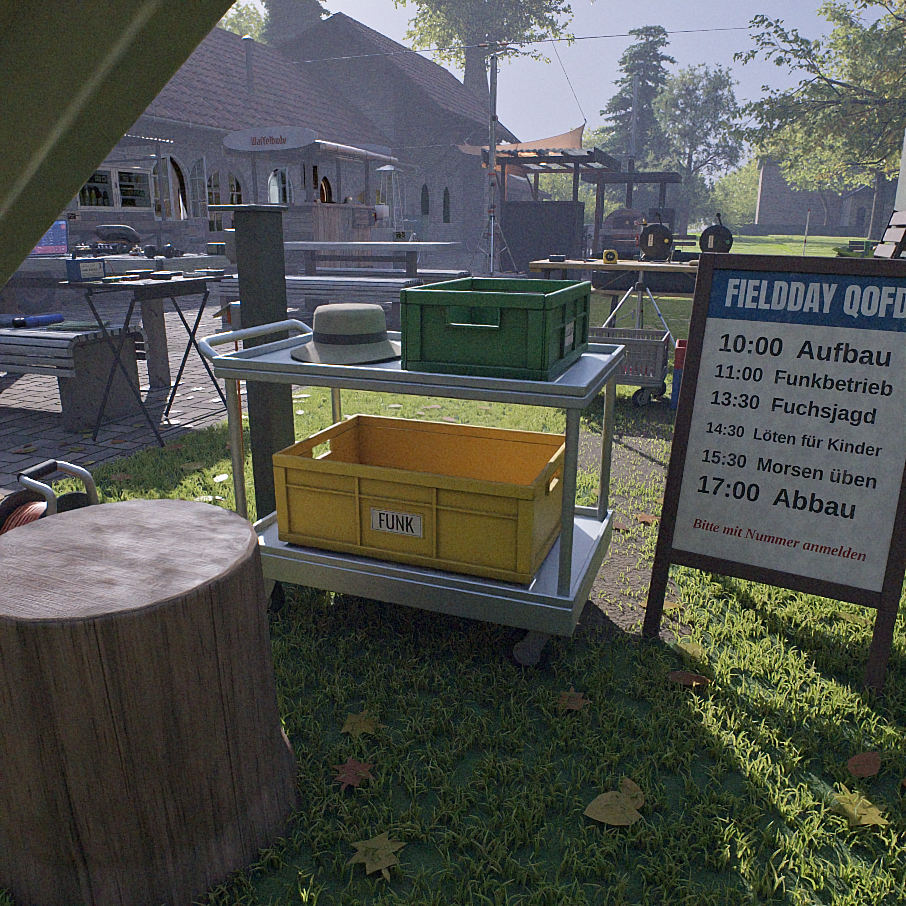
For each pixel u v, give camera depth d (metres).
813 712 1.373
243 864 1.032
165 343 4.228
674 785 1.217
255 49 19.442
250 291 1.970
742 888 1.016
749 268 1.546
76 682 0.868
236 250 1.951
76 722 0.882
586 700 1.412
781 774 1.238
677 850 1.061
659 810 1.163
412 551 1.562
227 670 0.989
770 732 1.346
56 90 0.119
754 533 1.551
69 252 4.261
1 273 0.159
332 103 20.683
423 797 1.192
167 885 0.967
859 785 1.182
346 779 1.202
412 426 1.905
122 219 9.265
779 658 1.583
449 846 1.094
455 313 1.661
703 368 1.600
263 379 1.504
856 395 1.451
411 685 1.492
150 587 0.927
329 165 18.283
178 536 1.082
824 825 1.125
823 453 1.483
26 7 0.118
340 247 7.316
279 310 2.043
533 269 3.751
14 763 0.910
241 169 15.116
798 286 1.501
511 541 1.472
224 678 0.986
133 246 4.332
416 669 1.547
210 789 0.992
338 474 1.565
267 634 1.125
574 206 10.465
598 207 12.178
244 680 1.023
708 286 1.589
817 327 1.485
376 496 1.552
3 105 0.128
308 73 21.348
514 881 1.033
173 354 5.393
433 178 24.623
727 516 1.579
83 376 3.323
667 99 47.824
